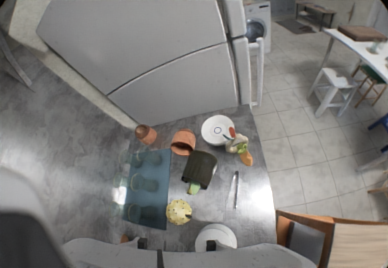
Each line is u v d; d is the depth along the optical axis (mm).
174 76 412
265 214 269
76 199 310
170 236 328
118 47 301
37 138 230
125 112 619
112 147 503
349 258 133
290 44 1666
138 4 206
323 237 459
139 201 423
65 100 323
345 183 663
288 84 1334
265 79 1512
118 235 386
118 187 489
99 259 57
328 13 1154
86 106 404
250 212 286
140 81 425
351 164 690
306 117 1072
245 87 445
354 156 698
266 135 1180
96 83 411
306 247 480
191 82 436
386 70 272
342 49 1173
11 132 162
